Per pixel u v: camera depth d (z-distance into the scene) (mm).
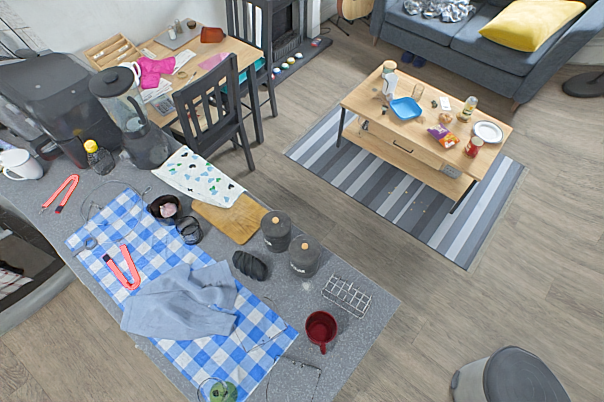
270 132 2609
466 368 1635
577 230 2147
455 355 1777
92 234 1140
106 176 1269
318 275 1060
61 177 1272
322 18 3332
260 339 964
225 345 957
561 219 2190
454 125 2045
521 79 2470
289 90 2848
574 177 2363
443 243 2108
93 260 1092
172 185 1210
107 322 1886
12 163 1170
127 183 1250
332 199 2292
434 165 2014
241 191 1206
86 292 1977
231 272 1069
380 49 3138
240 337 968
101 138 1240
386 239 2134
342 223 2197
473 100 1943
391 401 1673
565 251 2073
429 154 1980
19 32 1609
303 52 3035
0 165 1280
